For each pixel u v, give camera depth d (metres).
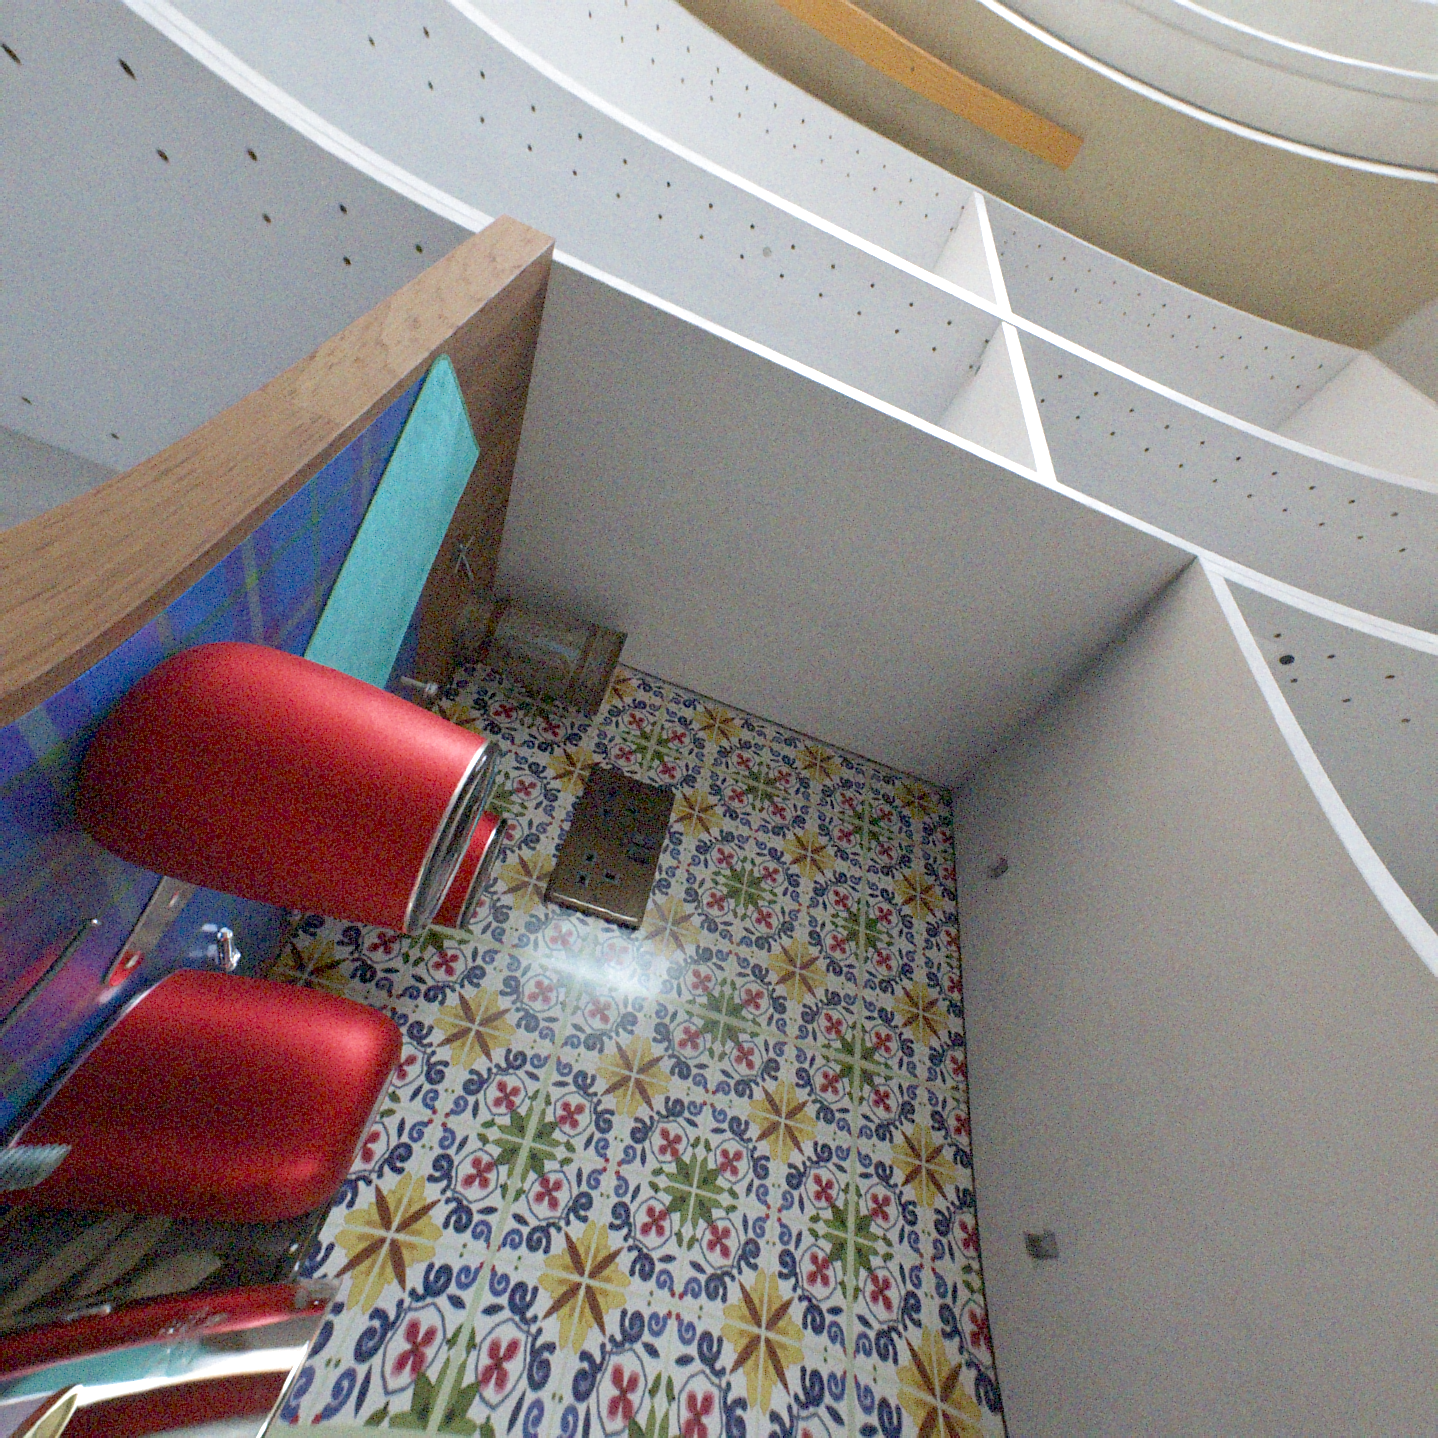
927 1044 0.686
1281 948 0.452
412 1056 0.539
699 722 0.830
